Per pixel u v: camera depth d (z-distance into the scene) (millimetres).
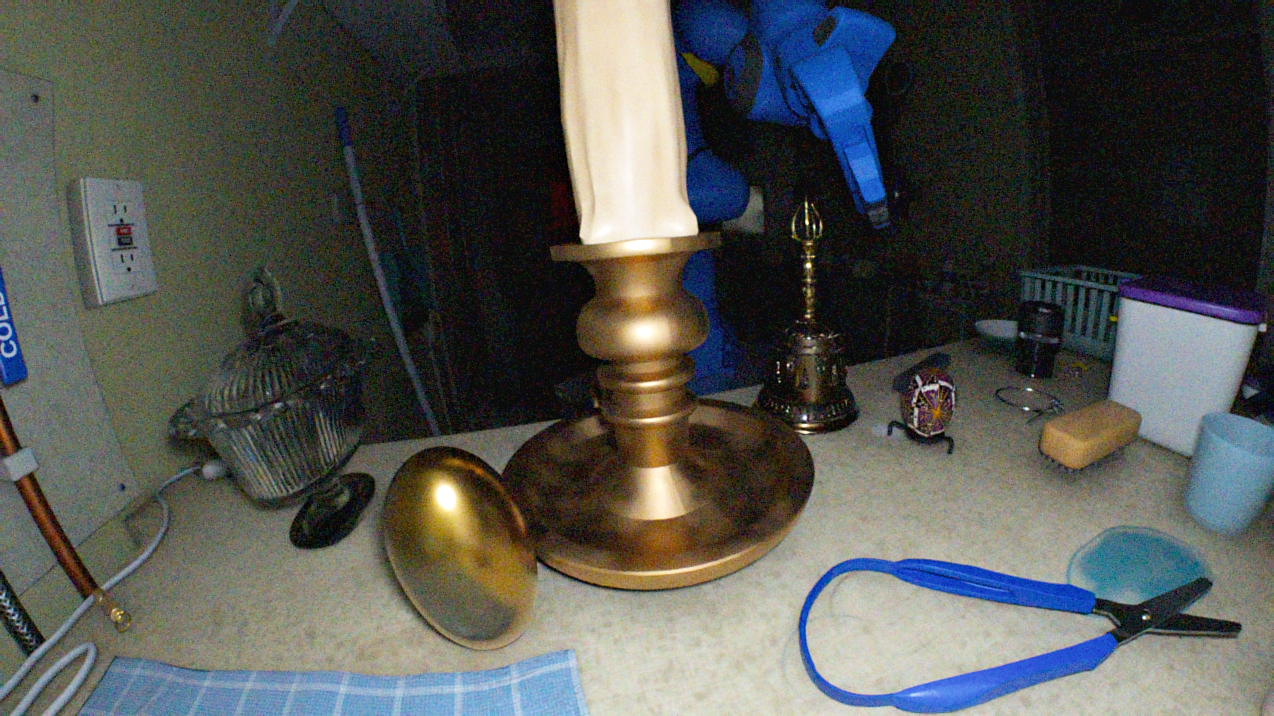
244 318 431
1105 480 187
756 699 126
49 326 139
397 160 1105
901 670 123
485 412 1405
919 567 161
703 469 244
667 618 172
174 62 253
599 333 202
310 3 522
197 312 338
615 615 175
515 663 146
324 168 668
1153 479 169
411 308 1042
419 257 1126
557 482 261
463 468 140
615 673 144
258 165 456
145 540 199
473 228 2653
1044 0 1088
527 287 4051
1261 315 114
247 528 217
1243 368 130
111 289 196
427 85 1378
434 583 125
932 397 263
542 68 2034
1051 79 1703
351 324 774
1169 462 175
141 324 251
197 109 310
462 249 1960
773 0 352
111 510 176
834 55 258
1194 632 67
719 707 125
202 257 348
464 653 151
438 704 122
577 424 311
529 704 127
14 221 102
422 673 137
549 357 3770
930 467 254
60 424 142
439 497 129
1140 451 199
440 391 1352
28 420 114
